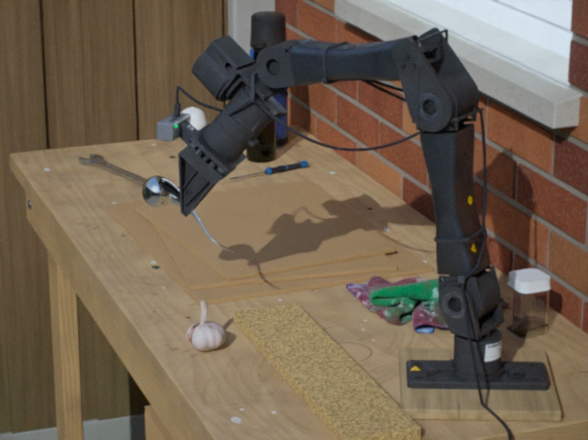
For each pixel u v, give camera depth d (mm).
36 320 3729
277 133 3399
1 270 3674
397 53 2163
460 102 2158
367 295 2589
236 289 2623
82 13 3553
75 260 2860
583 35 2401
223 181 3187
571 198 2490
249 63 2359
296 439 2136
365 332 2473
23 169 3268
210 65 2356
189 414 2247
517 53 2657
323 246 2770
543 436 2170
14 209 3634
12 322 3711
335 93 3381
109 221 2964
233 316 2535
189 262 2720
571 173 2481
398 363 2364
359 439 2101
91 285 2846
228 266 2681
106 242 2858
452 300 2229
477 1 2862
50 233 3148
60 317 3365
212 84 2359
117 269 2732
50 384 3787
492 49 2699
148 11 3612
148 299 2604
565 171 2497
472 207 2225
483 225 2244
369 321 2513
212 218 2910
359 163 3291
